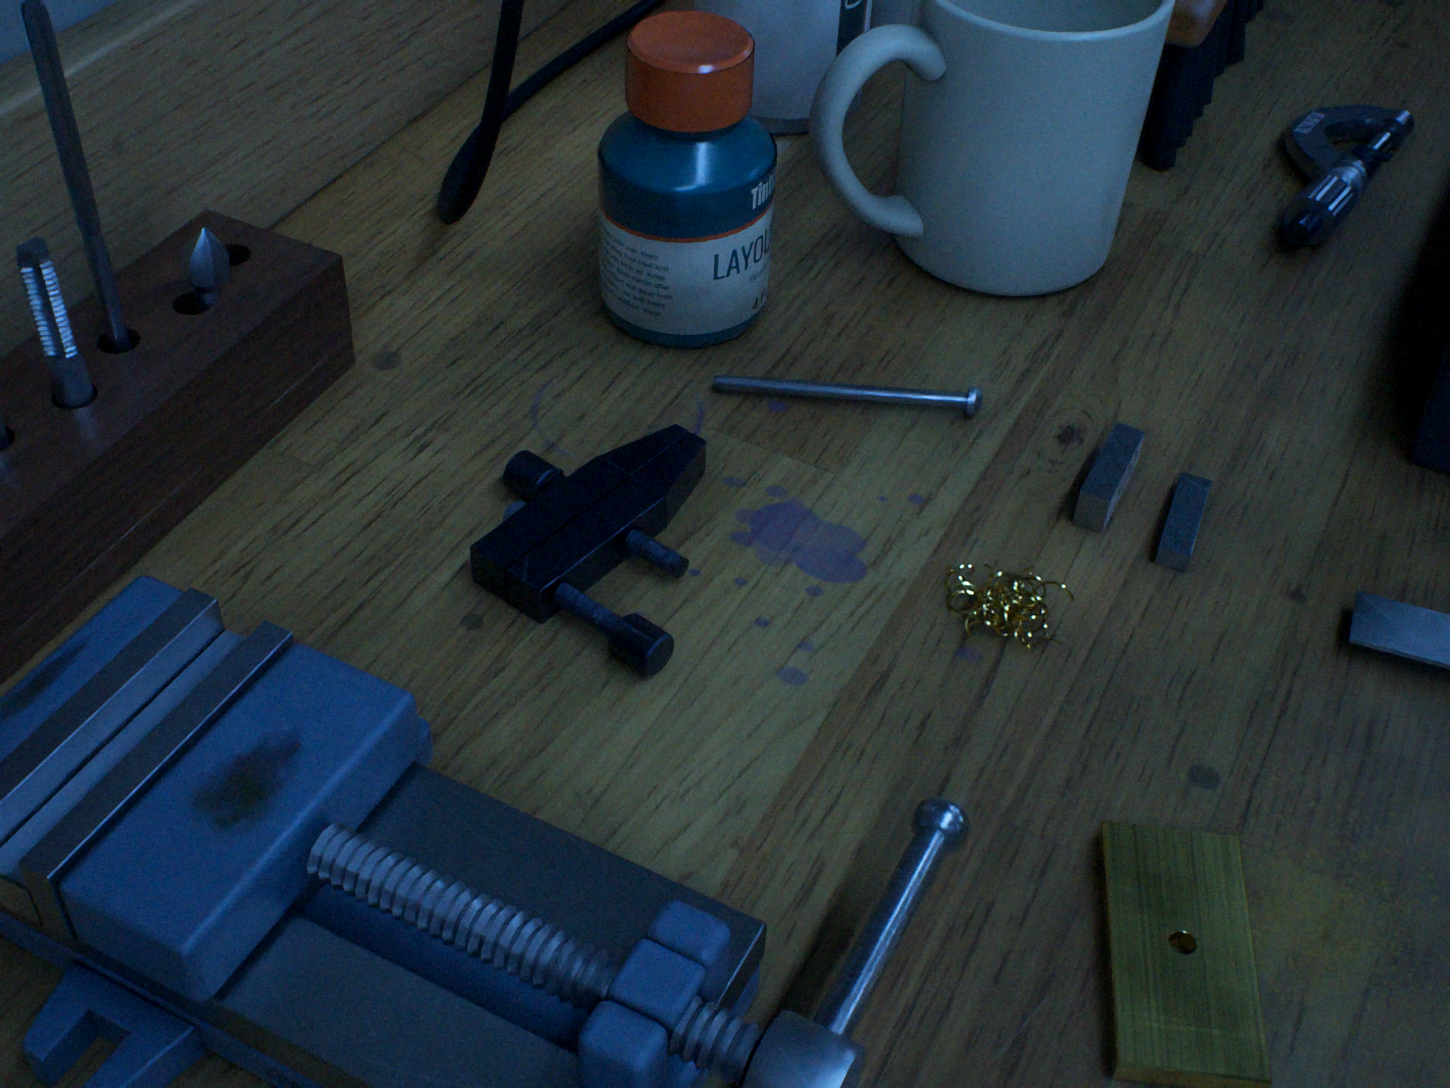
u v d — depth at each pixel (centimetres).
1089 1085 35.9
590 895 35.8
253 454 49.3
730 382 51.9
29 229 48.0
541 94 65.3
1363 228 60.5
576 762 41.6
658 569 46.6
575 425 51.0
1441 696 44.3
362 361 52.8
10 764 34.9
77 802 35.5
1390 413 52.9
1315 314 56.6
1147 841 39.8
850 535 47.9
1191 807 41.3
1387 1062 36.5
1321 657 45.1
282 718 36.2
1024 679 44.2
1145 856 39.4
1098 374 53.7
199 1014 34.4
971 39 50.7
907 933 38.4
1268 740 43.0
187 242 46.8
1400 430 52.3
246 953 34.0
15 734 35.6
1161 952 37.6
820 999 37.1
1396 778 42.2
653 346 54.0
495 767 41.4
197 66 51.9
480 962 35.9
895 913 34.1
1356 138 65.1
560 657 44.1
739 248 51.7
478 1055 33.0
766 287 54.5
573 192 60.3
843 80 51.6
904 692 43.7
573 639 44.6
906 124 55.2
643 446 48.4
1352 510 49.5
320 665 37.3
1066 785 41.7
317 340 50.3
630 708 43.0
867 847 40.1
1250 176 62.8
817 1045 31.2
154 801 34.5
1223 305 56.7
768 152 51.3
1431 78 68.9
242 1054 34.6
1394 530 48.9
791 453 50.4
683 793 41.1
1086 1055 36.4
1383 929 39.0
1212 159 63.6
